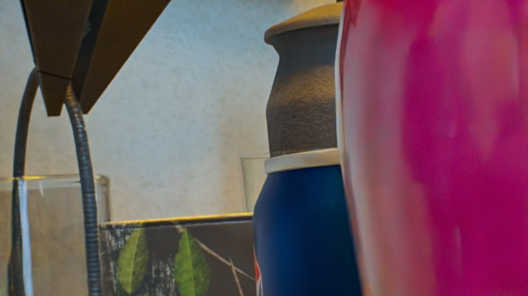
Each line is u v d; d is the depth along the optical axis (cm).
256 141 95.7
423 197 19.1
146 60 81.5
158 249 47.2
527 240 18.0
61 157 71.7
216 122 89.9
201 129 87.7
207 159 88.1
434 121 18.8
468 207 18.5
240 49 94.6
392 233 19.9
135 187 78.9
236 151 92.5
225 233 47.0
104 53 41.8
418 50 19.1
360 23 20.6
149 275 47.2
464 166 18.5
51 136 71.0
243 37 95.2
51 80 42.1
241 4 95.4
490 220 18.3
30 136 69.2
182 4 86.7
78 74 43.4
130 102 79.2
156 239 47.2
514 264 18.1
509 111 18.0
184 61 86.3
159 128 82.3
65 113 72.5
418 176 19.1
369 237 20.7
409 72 19.3
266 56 98.8
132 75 79.7
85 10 39.6
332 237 26.2
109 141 76.6
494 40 18.2
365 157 20.4
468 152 18.4
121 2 39.8
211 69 89.9
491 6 18.3
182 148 84.9
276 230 27.1
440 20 18.8
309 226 26.4
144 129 80.5
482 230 18.4
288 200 26.9
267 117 76.1
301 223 26.6
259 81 97.2
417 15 19.2
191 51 87.3
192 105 86.8
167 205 82.4
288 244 26.8
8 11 68.3
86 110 44.2
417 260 19.4
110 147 76.6
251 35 96.6
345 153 21.4
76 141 42.5
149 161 80.8
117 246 47.3
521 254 18.0
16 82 68.4
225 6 92.8
